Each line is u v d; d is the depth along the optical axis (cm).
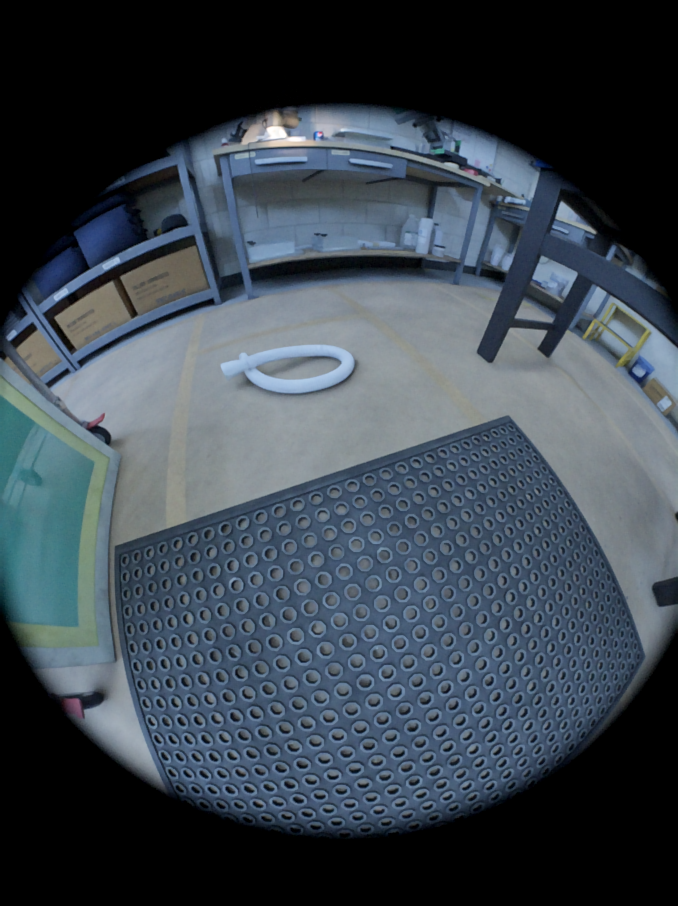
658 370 83.7
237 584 38.2
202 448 54.6
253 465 51.9
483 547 41.8
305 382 61.9
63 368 85.1
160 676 26.5
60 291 52.5
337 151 52.9
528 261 42.4
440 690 28.1
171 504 46.2
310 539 43.2
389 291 120.3
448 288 137.1
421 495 47.5
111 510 43.9
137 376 76.6
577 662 25.4
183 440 56.1
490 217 129.7
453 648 31.6
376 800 15.9
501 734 21.1
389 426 58.2
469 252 165.7
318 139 50.0
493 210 119.9
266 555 41.4
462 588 36.9
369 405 62.2
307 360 74.2
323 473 50.9
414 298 114.9
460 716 24.9
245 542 42.6
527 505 45.7
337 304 104.4
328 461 52.5
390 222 130.6
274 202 97.0
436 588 37.6
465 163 68.1
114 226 48.1
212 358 78.1
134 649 28.7
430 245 131.0
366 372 70.4
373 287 124.1
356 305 103.6
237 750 20.9
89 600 27.9
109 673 24.4
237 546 41.4
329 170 65.8
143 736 18.6
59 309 76.1
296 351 69.1
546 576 36.8
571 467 52.3
